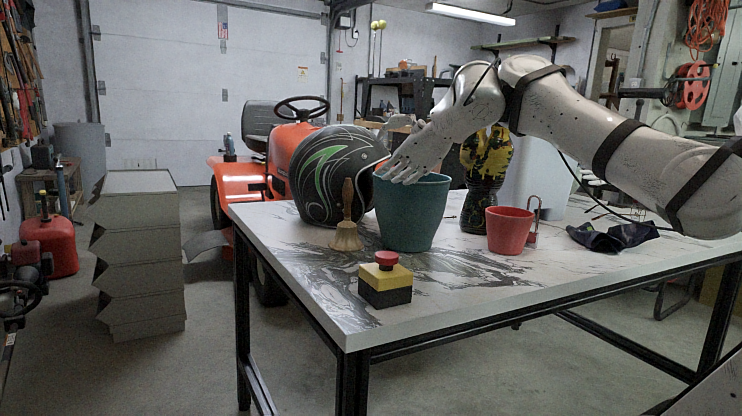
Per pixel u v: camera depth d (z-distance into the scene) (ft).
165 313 6.144
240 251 4.333
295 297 2.741
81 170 13.173
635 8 14.061
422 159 2.587
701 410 2.542
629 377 5.799
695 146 1.572
